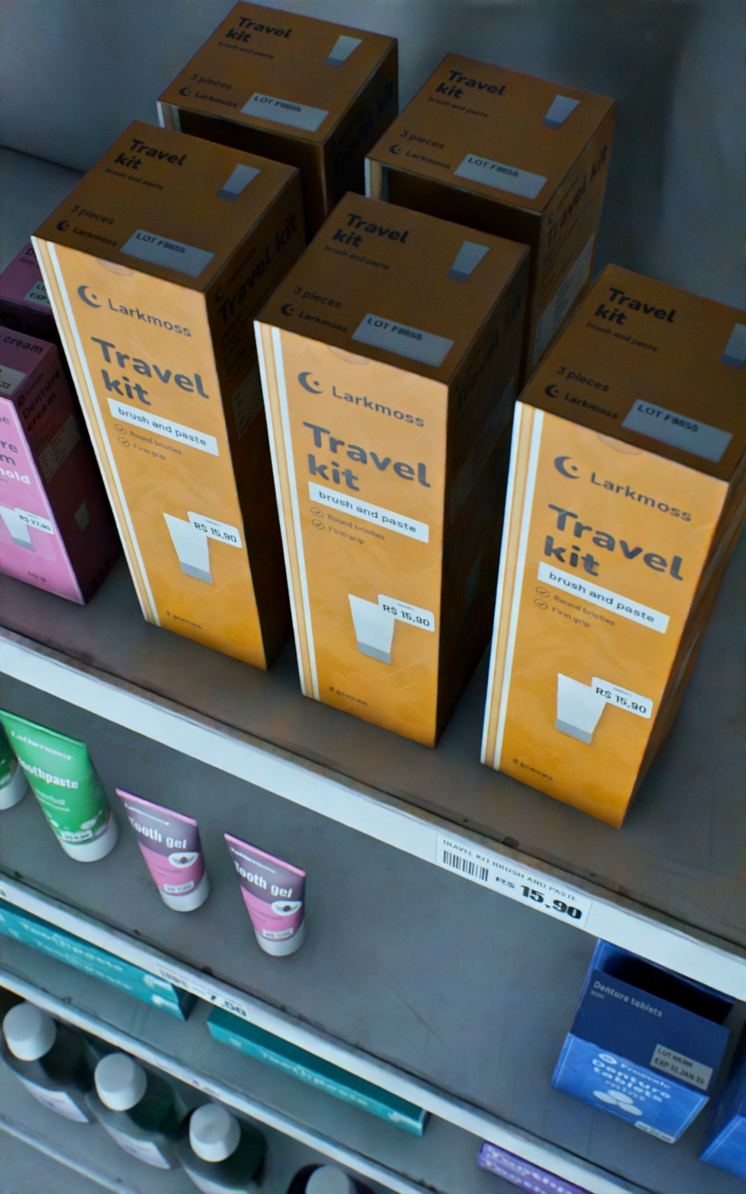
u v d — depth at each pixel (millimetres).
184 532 495
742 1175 685
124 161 415
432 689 494
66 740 692
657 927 493
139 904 786
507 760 515
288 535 456
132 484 485
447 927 772
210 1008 1042
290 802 819
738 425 348
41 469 503
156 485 478
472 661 539
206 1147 1083
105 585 583
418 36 573
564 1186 885
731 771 524
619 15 523
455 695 531
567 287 456
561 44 545
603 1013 642
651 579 383
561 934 767
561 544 392
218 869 796
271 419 408
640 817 514
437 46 572
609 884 500
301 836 806
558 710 466
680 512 355
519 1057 730
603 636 417
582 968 756
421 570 435
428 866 793
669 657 408
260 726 542
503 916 774
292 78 435
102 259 391
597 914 508
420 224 394
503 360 405
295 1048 978
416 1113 950
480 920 773
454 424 379
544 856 507
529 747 498
